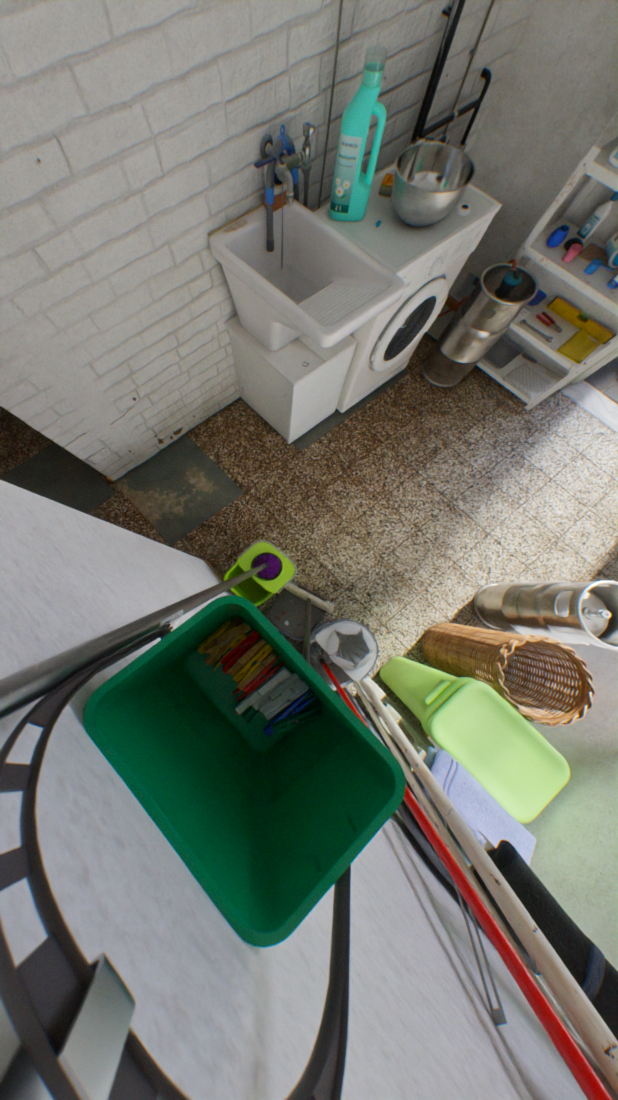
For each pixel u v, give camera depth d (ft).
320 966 0.772
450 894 2.070
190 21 2.201
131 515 5.749
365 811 0.777
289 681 1.353
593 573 5.514
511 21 3.672
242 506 5.792
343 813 0.815
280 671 1.343
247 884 0.751
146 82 2.290
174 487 5.879
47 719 0.541
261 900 0.730
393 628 5.292
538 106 4.173
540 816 2.904
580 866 2.446
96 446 4.885
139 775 0.739
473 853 1.720
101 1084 0.305
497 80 4.214
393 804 0.757
